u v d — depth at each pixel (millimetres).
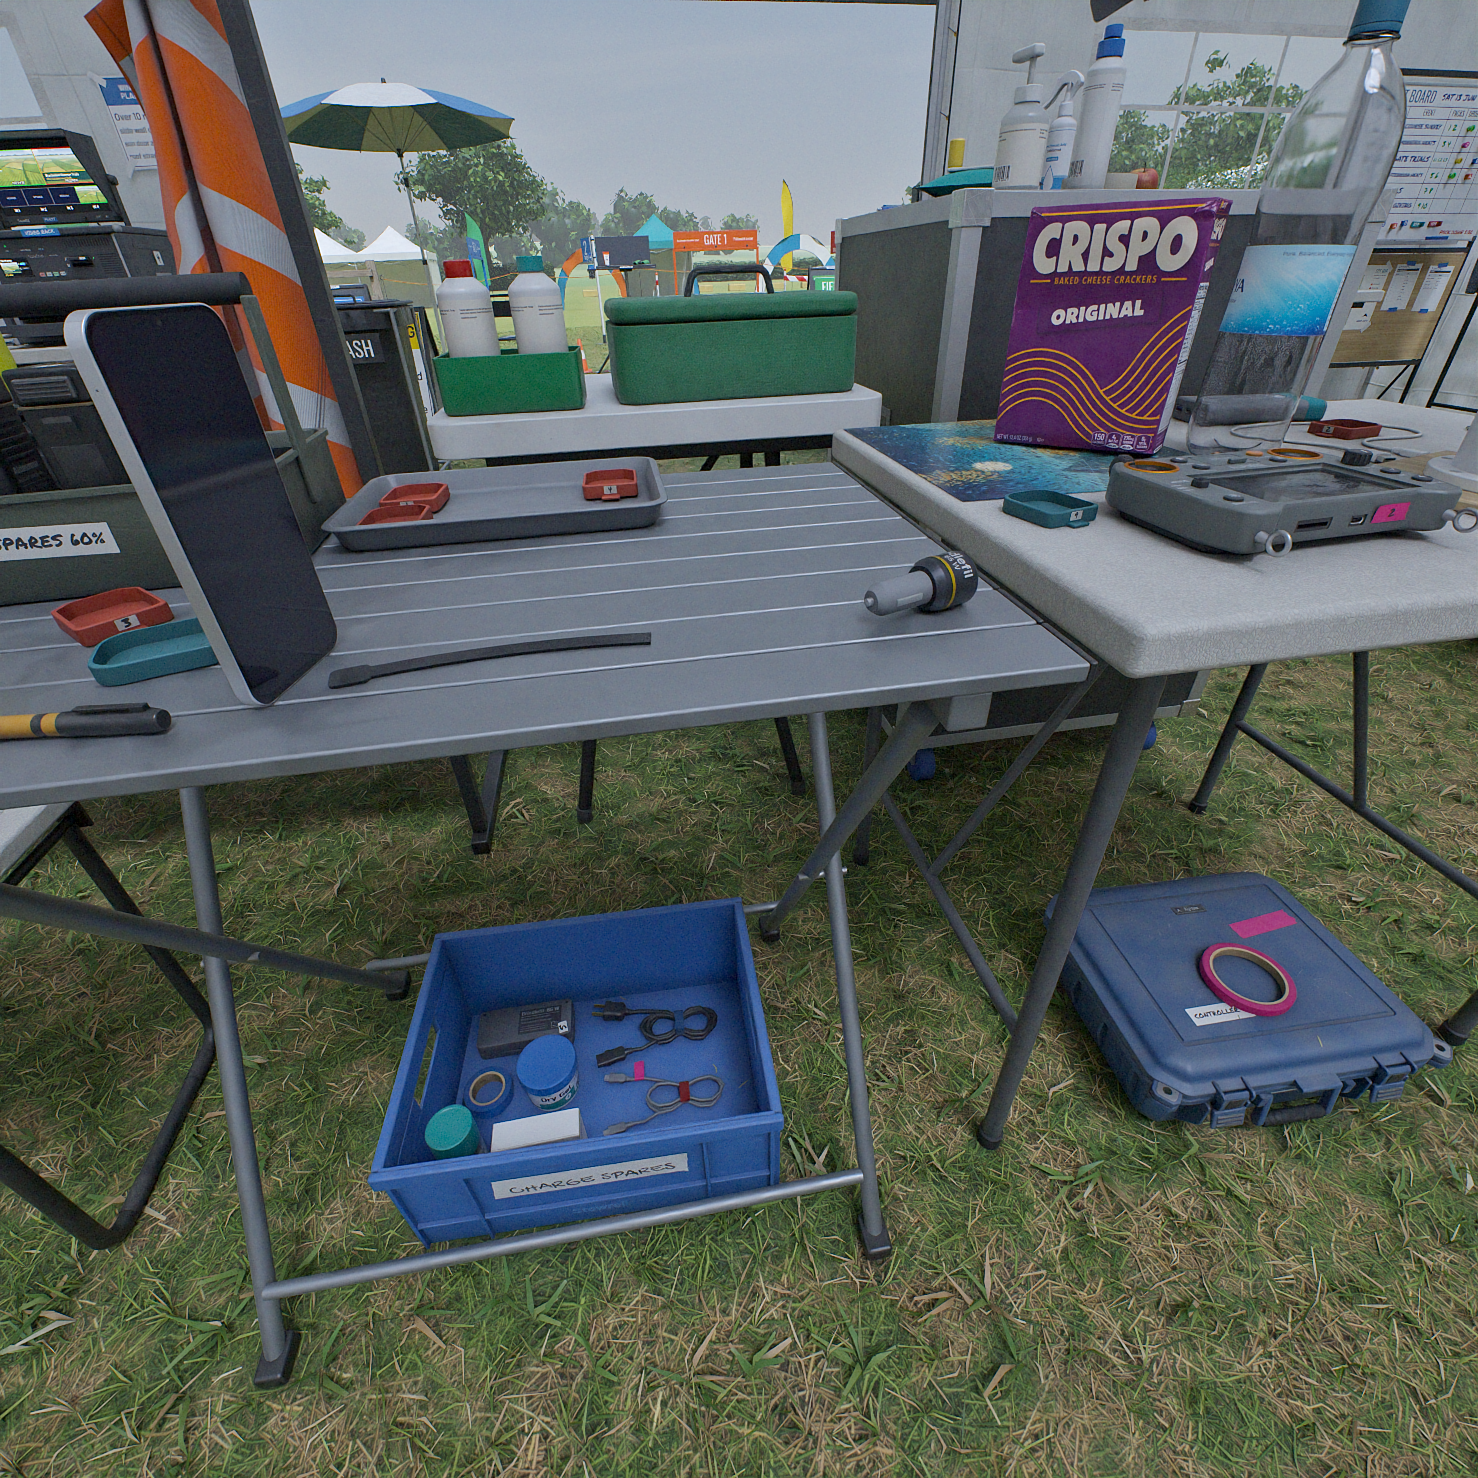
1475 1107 818
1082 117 882
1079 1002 930
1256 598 404
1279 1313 671
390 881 1207
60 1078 915
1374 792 1323
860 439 805
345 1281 641
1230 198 888
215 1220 769
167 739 312
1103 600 411
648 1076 891
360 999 997
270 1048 934
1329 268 574
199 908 636
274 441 580
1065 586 441
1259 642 394
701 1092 871
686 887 1156
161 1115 870
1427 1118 819
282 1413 632
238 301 458
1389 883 1111
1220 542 450
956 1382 639
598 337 11866
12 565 442
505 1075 878
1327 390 4243
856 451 789
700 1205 685
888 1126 837
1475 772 1364
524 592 445
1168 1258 714
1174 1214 747
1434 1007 941
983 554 536
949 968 1023
